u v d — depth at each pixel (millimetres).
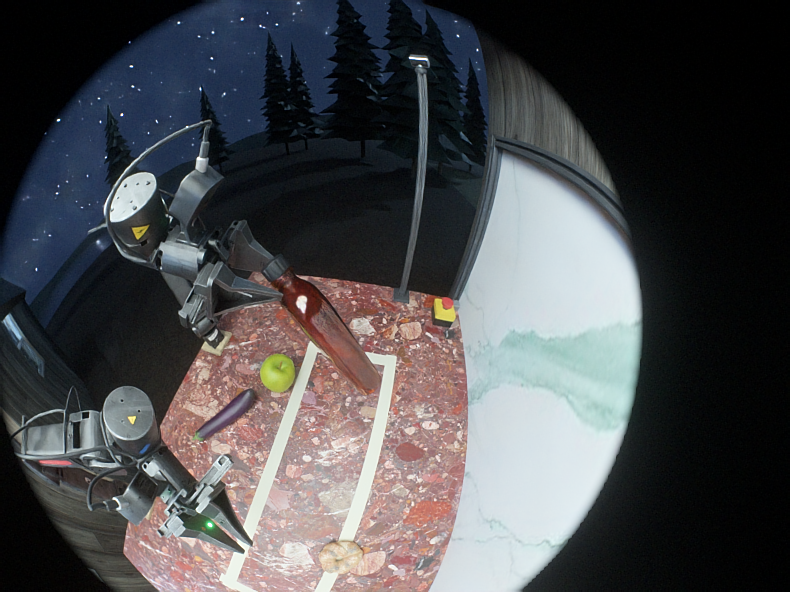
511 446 202
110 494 175
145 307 2442
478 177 7263
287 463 410
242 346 637
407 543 247
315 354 592
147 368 1729
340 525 306
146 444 135
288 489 370
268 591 182
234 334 673
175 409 509
